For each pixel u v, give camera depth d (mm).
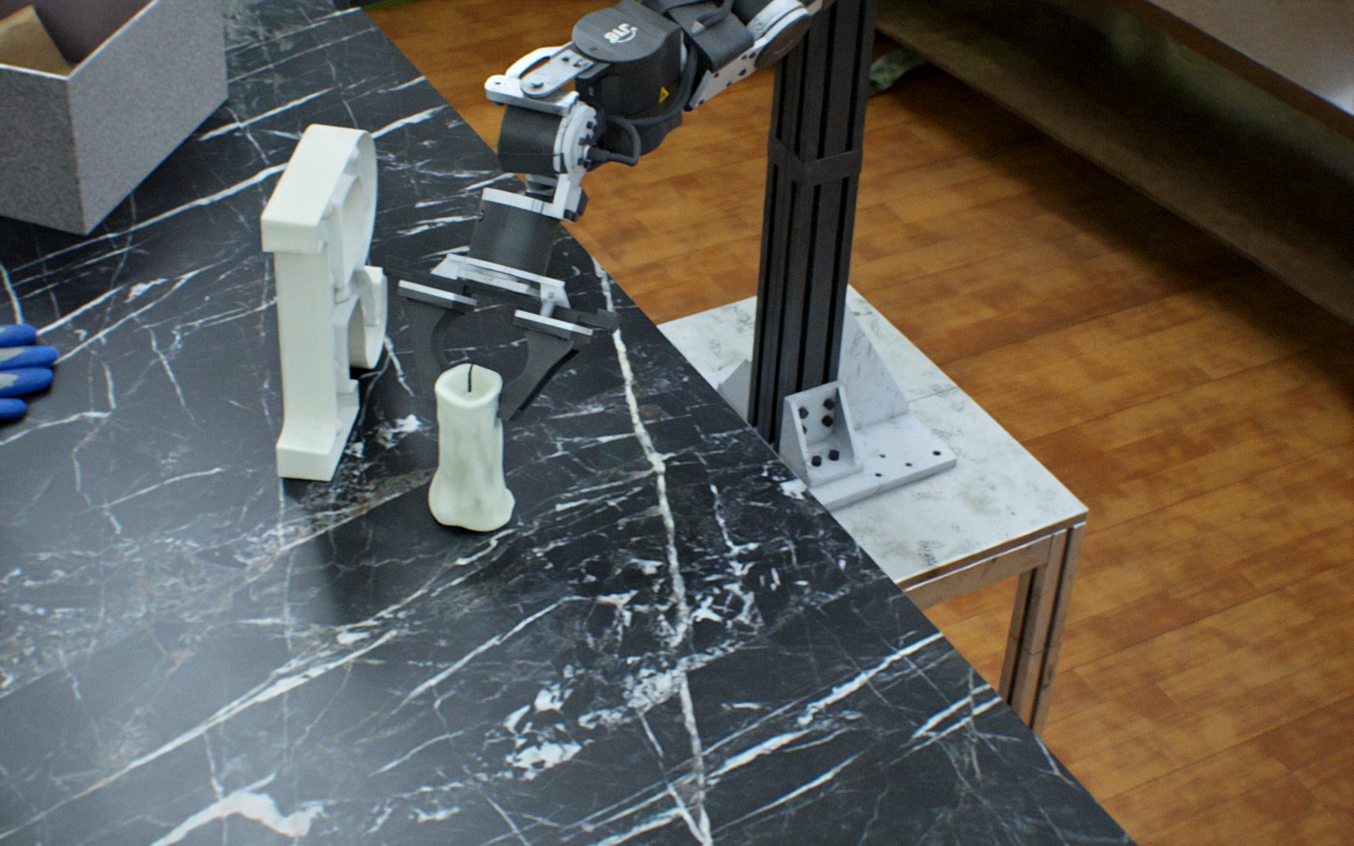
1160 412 3142
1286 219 3244
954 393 2356
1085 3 3733
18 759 1460
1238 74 3064
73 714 1495
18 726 1483
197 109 2080
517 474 1716
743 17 1713
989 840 1447
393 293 1894
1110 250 3459
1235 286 3399
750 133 3679
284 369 1675
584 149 1614
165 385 1782
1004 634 2774
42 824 1417
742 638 1586
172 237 1946
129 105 1959
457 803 1452
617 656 1566
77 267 1904
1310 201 3284
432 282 1632
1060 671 2726
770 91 3790
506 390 1614
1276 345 3283
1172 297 3367
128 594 1590
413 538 1653
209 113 2104
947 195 3560
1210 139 3409
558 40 3896
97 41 2143
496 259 1602
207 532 1647
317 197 1593
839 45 1996
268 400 1773
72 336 1827
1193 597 2841
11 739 1474
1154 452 3071
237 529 1651
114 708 1502
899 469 2238
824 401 2224
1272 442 3100
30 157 1911
